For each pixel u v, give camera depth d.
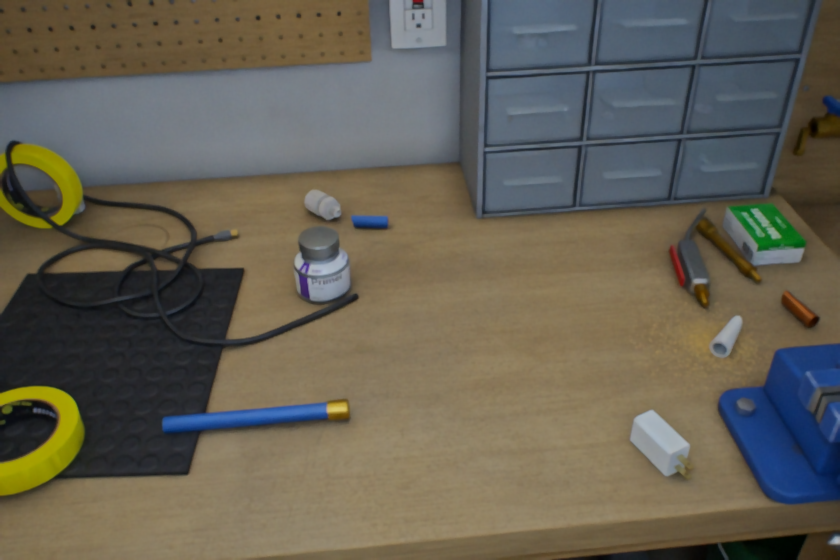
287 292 0.934
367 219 1.030
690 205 1.071
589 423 0.759
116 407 0.782
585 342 0.853
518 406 0.779
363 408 0.781
